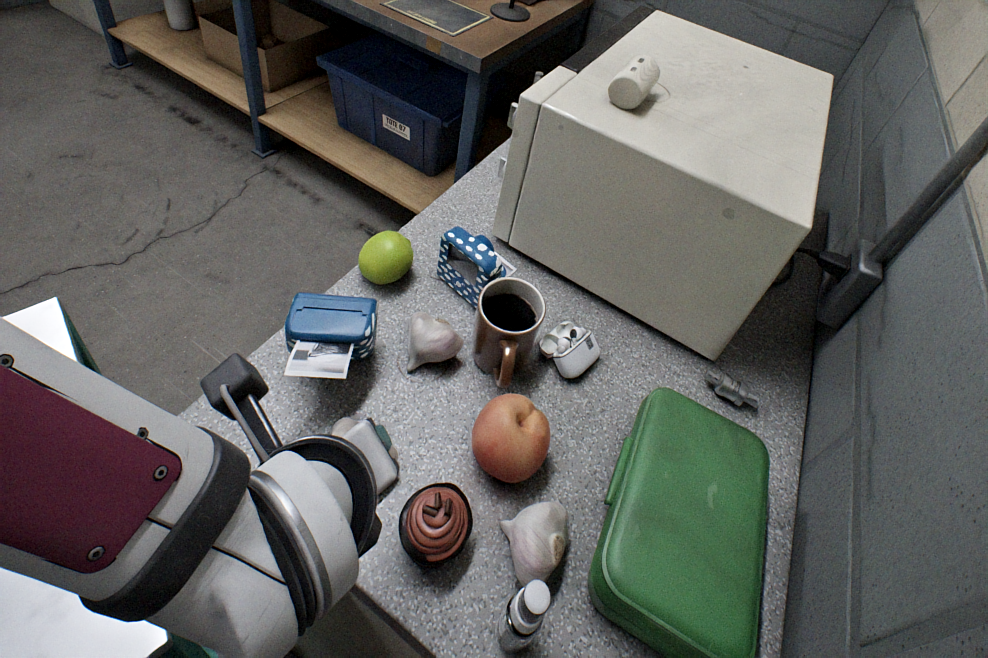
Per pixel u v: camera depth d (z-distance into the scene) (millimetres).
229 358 303
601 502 541
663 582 434
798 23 1622
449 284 715
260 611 174
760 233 566
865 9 1519
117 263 1650
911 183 710
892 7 1402
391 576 462
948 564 346
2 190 1787
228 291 1645
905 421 466
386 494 511
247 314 1596
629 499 480
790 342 752
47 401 144
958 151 569
